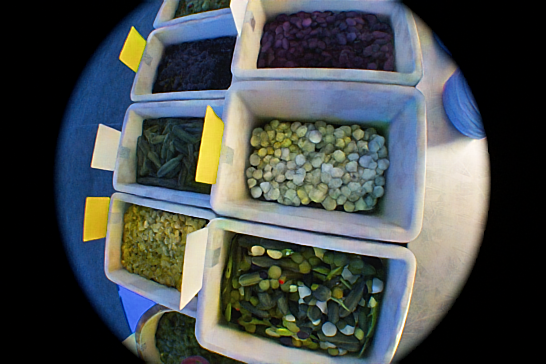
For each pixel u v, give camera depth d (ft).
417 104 0.765
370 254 0.757
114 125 5.264
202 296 0.894
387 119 1.001
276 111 1.118
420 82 0.886
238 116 1.028
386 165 0.979
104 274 4.873
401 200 0.829
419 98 0.764
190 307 1.133
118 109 5.296
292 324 0.889
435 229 0.815
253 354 0.831
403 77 0.786
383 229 0.755
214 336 0.912
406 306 0.699
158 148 1.389
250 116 1.165
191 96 1.253
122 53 1.202
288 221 0.840
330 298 0.862
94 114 5.585
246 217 0.883
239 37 0.989
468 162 0.801
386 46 0.958
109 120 5.347
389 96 0.815
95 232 1.201
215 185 0.932
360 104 0.920
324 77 0.873
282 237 0.839
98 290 4.907
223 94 1.197
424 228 0.827
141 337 1.462
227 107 0.959
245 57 1.022
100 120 5.463
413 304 0.800
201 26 1.346
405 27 0.828
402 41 0.879
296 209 1.012
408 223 0.749
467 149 0.807
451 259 0.781
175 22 1.384
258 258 0.949
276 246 0.948
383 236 0.750
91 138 5.490
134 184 1.433
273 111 1.122
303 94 0.921
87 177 5.362
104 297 4.828
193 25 1.339
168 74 1.470
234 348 0.854
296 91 0.907
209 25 1.333
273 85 0.916
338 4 1.028
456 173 0.813
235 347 0.861
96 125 5.490
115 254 1.357
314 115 1.095
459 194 0.801
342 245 0.782
